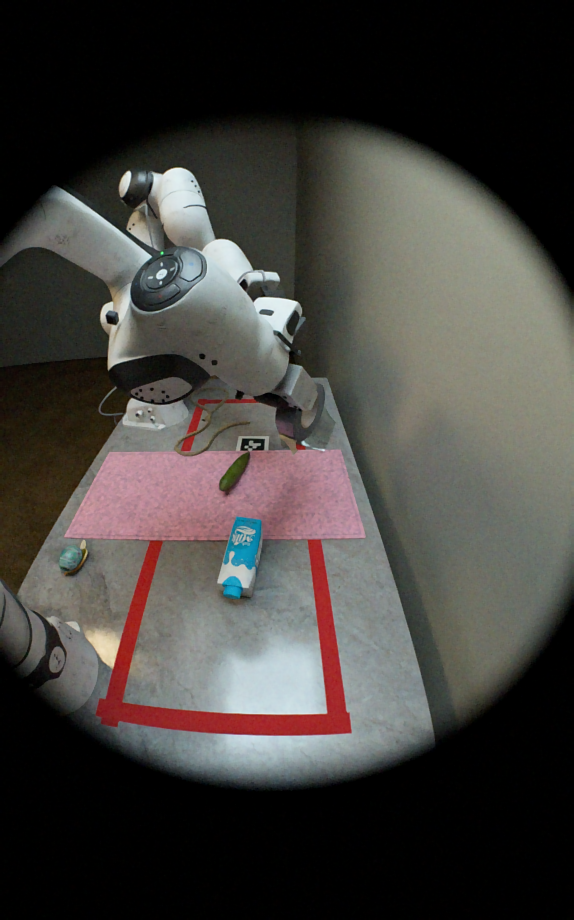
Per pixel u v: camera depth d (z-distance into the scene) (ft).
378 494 2.801
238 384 1.130
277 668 1.474
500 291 1.164
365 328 3.016
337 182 3.629
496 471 1.273
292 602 1.755
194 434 3.060
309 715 1.298
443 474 1.718
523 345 1.073
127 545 2.066
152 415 3.134
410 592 2.129
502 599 1.196
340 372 4.119
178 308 0.749
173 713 1.298
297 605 1.740
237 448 2.901
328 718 1.284
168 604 1.744
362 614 1.685
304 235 6.964
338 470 2.623
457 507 1.578
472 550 1.437
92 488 2.485
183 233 2.042
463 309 1.444
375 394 2.814
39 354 10.993
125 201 2.129
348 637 1.587
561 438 0.920
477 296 1.323
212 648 1.553
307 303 7.006
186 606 1.737
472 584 1.422
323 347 5.266
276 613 1.705
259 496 2.399
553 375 0.939
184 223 1.985
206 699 1.357
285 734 1.235
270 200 8.240
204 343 0.867
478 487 1.401
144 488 2.484
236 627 1.644
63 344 10.811
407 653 1.501
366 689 1.378
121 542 2.085
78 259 0.888
